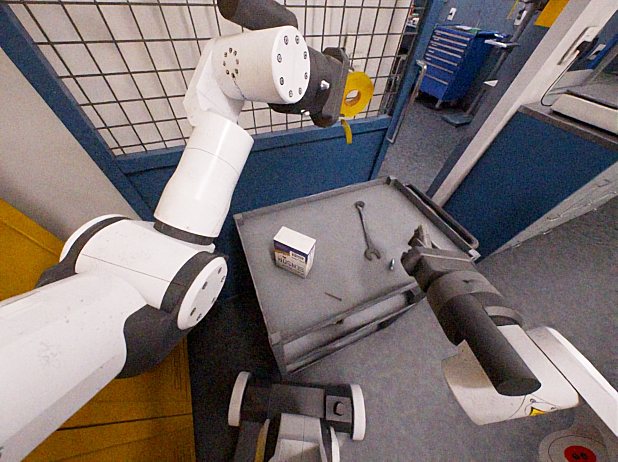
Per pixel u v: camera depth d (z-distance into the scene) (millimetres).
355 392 955
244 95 257
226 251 995
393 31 646
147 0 429
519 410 209
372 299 535
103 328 148
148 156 562
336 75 353
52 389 118
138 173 594
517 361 192
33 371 113
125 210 733
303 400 919
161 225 225
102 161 530
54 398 119
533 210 1233
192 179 223
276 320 494
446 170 1573
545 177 1149
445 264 353
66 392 125
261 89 231
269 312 505
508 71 1117
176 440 797
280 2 505
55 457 393
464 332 236
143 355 172
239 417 897
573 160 1042
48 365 119
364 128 767
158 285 185
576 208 1493
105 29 435
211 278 211
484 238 1525
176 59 508
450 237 666
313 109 333
